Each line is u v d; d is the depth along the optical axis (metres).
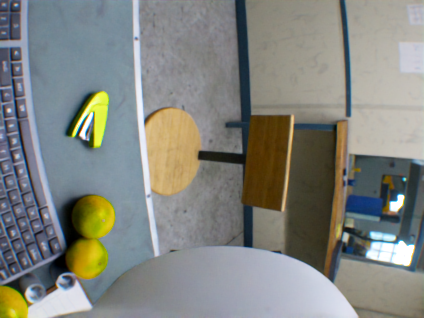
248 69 2.079
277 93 1.977
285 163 0.792
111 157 0.443
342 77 1.648
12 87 0.278
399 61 1.379
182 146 0.950
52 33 0.322
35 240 0.319
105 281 0.442
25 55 0.286
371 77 1.522
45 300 0.336
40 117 0.330
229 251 0.063
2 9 0.236
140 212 0.507
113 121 0.439
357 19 1.476
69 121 0.370
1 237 0.274
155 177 0.854
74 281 0.347
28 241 0.305
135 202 0.495
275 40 1.883
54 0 0.311
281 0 1.767
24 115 0.294
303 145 1.936
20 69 0.279
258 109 2.109
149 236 0.531
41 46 0.312
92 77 0.393
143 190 0.510
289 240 2.169
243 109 2.191
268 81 2.001
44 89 0.329
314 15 1.651
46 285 0.343
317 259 2.032
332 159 1.816
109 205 0.386
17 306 0.254
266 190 0.825
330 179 1.853
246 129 2.214
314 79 1.774
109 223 0.374
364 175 4.200
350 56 1.576
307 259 2.092
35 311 0.319
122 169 0.464
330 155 1.820
